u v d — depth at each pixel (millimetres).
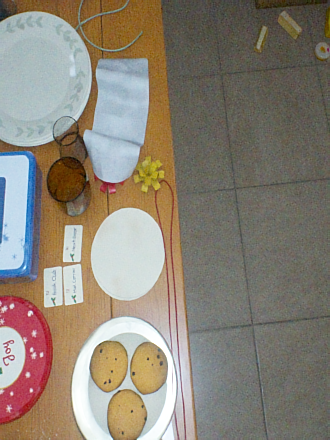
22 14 883
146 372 706
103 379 703
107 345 720
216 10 1875
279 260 1556
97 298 758
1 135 803
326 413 1410
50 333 737
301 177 1653
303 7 1887
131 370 711
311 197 1629
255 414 1405
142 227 796
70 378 719
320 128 1715
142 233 792
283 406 1414
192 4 1883
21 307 738
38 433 694
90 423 695
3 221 730
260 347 1467
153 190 819
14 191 746
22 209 736
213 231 1584
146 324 710
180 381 718
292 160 1673
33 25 883
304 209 1615
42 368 710
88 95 852
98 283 765
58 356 728
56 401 708
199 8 1877
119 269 772
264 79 1778
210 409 1407
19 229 726
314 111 1737
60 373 721
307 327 1489
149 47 913
